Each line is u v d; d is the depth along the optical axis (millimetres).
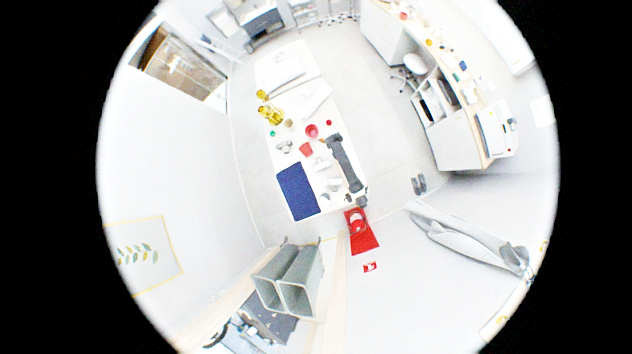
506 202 329
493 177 673
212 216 1056
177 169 750
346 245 1209
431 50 728
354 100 1677
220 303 468
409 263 607
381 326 279
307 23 1664
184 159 862
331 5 1519
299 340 1061
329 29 1795
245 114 1871
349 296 548
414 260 607
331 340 262
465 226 422
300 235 1679
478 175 956
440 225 667
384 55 1488
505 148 385
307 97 1091
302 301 961
